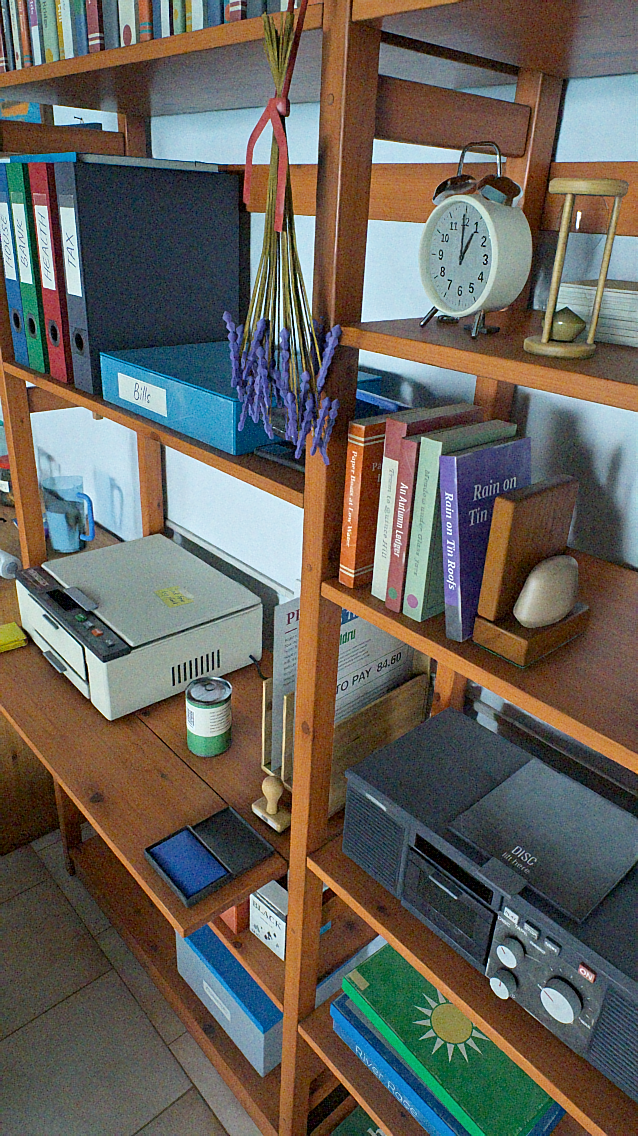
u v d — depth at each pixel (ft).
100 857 6.066
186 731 4.181
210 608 4.489
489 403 3.017
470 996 2.702
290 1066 3.927
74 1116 4.649
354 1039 3.560
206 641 4.447
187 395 3.121
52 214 3.629
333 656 2.879
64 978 5.465
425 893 2.980
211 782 3.823
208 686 3.995
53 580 4.756
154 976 5.391
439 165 3.070
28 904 6.017
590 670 2.221
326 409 2.183
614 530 2.954
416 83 2.210
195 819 3.589
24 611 4.886
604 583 2.760
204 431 3.095
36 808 6.495
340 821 3.621
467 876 2.668
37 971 5.504
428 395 3.481
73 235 3.501
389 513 2.428
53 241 3.675
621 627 2.466
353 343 2.249
